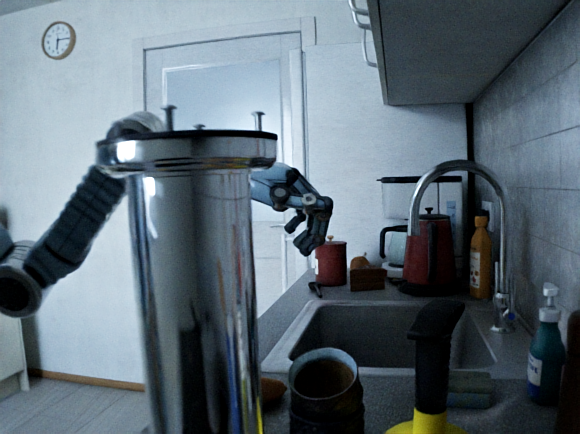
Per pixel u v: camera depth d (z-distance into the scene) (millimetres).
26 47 2847
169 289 268
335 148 1804
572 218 720
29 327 3008
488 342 895
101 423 2406
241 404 285
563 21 702
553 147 805
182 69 2628
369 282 1413
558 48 739
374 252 1803
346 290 1432
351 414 537
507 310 894
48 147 2857
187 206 264
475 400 629
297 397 532
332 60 1779
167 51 2627
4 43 2888
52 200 2879
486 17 765
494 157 1330
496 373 742
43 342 2990
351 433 534
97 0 2704
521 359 792
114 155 253
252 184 584
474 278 1258
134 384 2836
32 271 645
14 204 2954
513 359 796
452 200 1490
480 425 583
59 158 2843
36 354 3015
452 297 1284
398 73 1213
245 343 287
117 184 602
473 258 1263
